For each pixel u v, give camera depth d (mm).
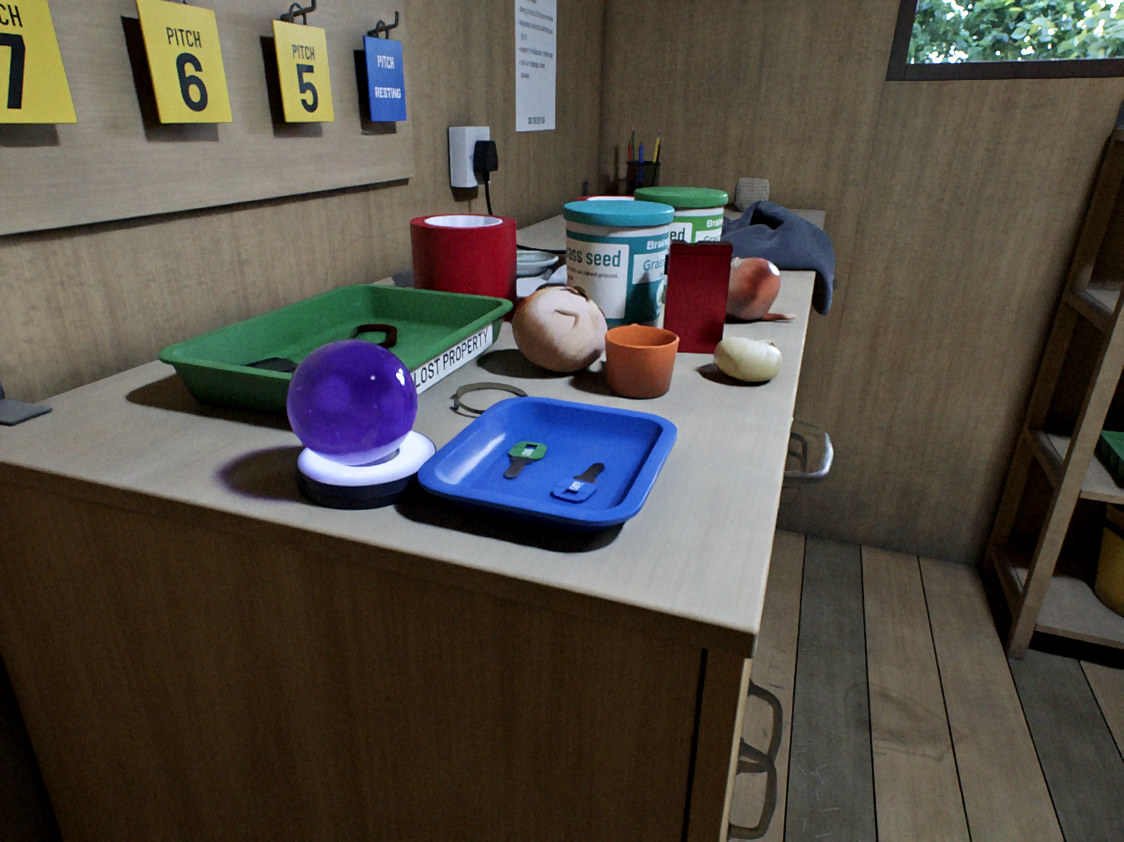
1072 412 1715
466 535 395
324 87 791
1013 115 1550
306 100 768
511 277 785
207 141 683
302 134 801
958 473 1850
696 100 1741
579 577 361
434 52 1056
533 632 378
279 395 522
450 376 627
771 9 1625
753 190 1626
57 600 515
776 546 1991
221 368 519
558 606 361
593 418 506
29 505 485
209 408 553
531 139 1435
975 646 1638
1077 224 1581
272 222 796
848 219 1723
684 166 1804
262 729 490
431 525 404
